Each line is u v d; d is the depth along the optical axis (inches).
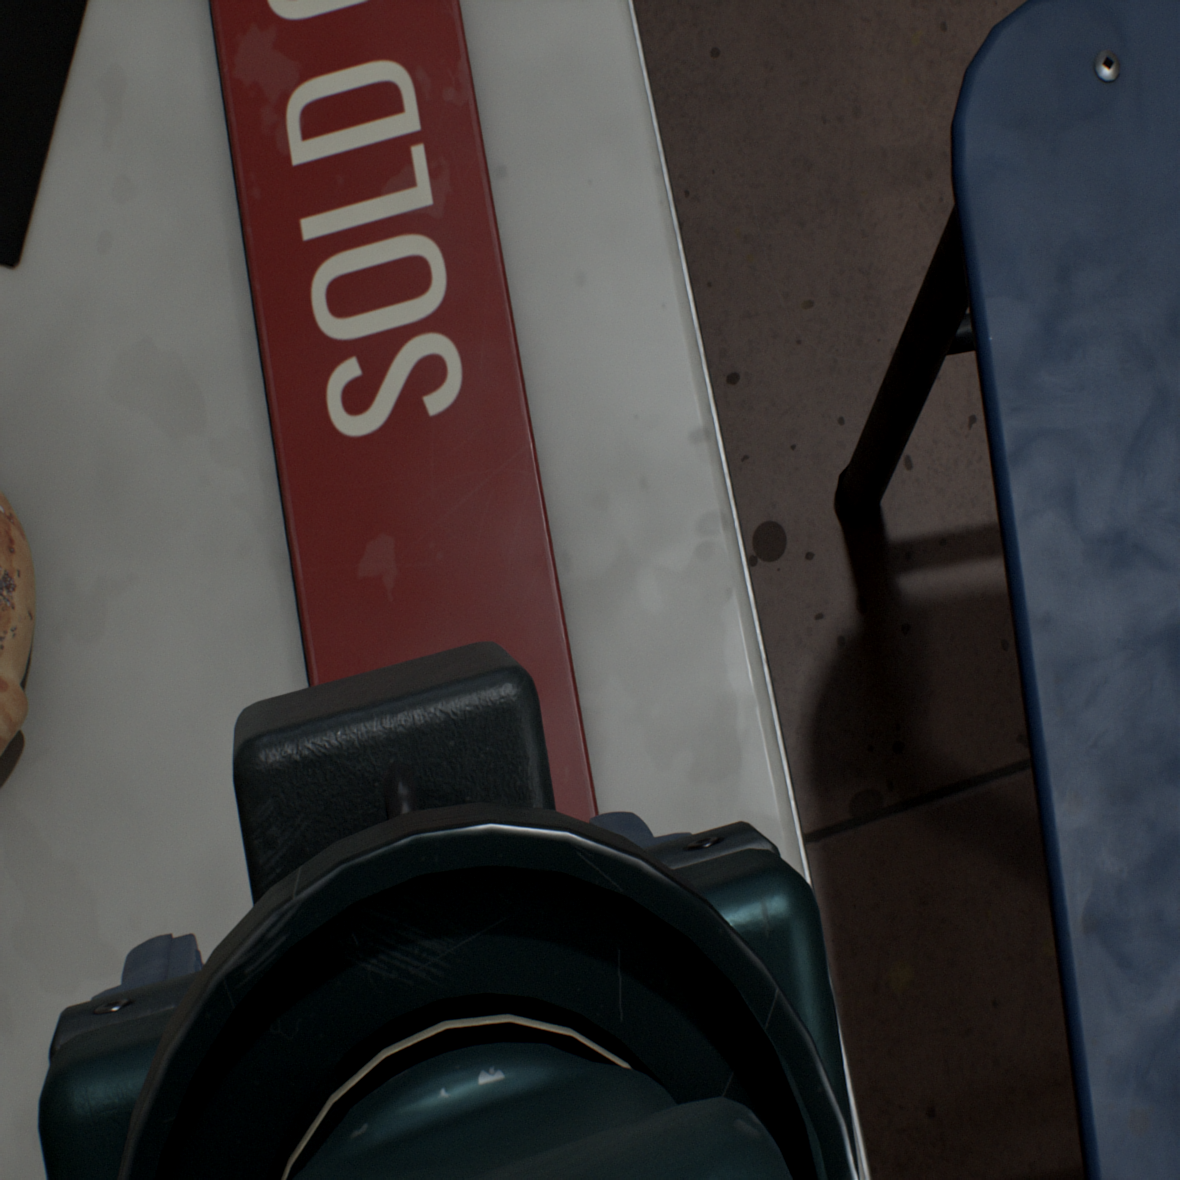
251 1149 9.95
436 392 26.12
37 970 25.22
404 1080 9.29
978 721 55.61
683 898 9.91
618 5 27.12
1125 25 39.44
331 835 11.20
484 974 10.03
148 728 25.68
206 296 26.59
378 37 26.93
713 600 25.77
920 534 56.49
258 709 12.08
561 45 27.04
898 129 58.43
